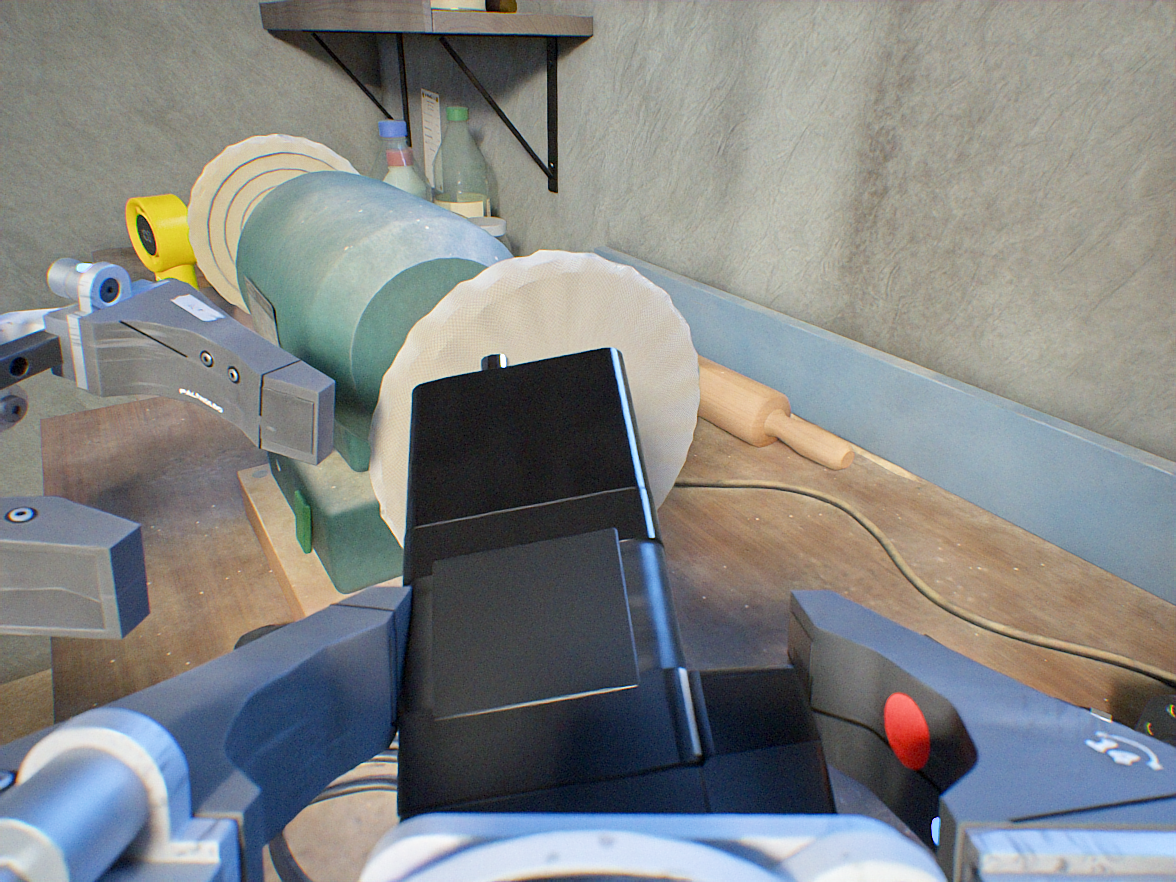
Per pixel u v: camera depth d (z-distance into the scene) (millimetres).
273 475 562
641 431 335
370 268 372
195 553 560
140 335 235
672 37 831
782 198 757
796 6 690
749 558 566
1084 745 102
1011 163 567
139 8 1311
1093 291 541
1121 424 547
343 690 137
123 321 231
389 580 473
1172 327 506
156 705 111
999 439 603
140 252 871
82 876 71
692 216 874
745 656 476
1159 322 512
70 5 1262
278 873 344
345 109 1552
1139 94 490
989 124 573
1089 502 557
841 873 61
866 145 664
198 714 108
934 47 594
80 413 758
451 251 385
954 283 627
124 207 1413
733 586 537
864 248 691
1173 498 510
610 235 1019
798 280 765
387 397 274
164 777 82
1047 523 587
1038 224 561
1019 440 590
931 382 642
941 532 601
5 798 72
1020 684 119
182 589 523
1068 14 513
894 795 128
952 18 577
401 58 1445
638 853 58
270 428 229
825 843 64
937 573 554
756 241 800
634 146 931
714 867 58
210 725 105
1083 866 82
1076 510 566
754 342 808
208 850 82
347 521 434
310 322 377
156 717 107
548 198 1128
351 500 434
